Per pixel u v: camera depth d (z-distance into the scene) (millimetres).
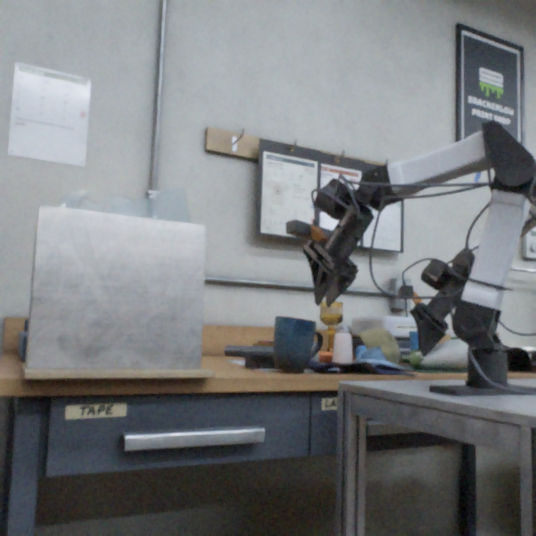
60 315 901
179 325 990
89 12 1679
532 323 2465
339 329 1477
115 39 1709
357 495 991
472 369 898
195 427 983
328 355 1559
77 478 1566
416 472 2111
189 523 1702
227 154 1844
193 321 1002
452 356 1327
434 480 2148
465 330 896
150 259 975
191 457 976
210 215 1808
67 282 909
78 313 914
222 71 1866
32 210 1565
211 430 973
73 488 1560
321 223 1935
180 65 1800
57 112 1614
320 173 1938
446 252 2264
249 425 1030
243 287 1842
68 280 910
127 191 1691
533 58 2604
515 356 1450
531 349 1906
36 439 880
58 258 906
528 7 2615
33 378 817
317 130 2022
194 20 1834
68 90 1632
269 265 1892
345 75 2098
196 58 1827
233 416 1017
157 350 968
